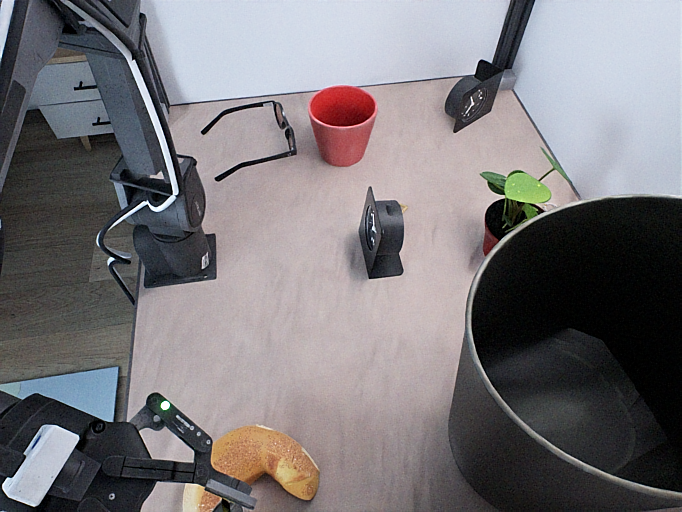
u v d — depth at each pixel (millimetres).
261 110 879
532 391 475
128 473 311
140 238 611
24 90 310
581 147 730
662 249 388
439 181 771
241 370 586
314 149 817
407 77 922
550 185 764
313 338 611
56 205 1910
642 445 429
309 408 559
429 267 673
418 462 523
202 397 567
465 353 316
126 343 1557
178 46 802
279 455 493
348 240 702
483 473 416
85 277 1708
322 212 734
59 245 1793
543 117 822
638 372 471
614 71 640
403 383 575
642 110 600
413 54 883
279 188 764
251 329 619
